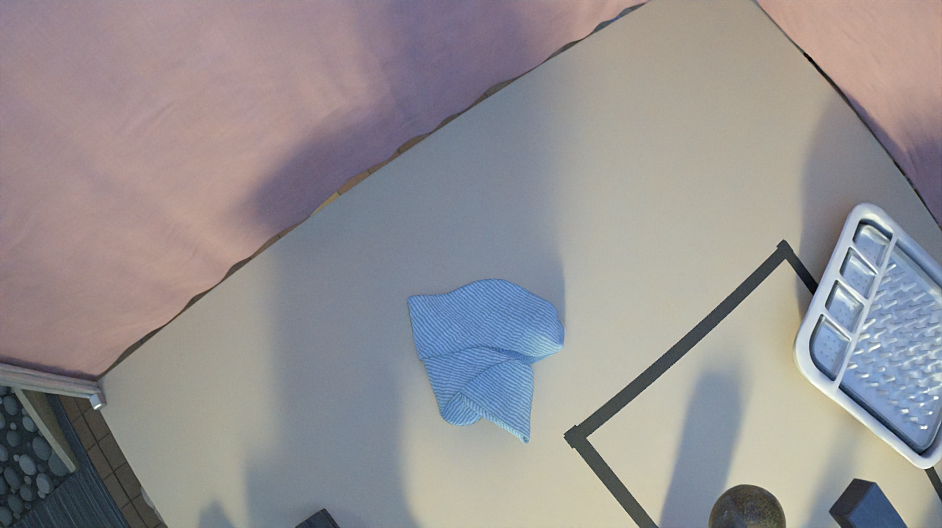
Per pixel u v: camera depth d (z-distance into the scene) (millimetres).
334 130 707
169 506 717
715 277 818
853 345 722
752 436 758
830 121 896
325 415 760
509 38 785
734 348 791
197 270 732
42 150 385
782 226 842
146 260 635
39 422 1459
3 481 1428
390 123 780
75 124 398
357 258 818
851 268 784
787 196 855
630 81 901
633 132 876
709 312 805
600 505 734
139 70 411
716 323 800
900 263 785
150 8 362
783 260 827
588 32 915
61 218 471
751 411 767
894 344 752
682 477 743
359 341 788
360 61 609
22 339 552
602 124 879
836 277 743
